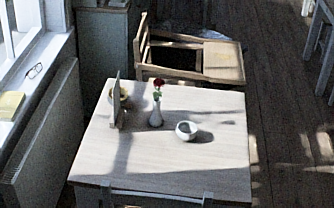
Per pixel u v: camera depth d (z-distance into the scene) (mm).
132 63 2872
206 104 1849
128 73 2666
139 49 1970
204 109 1817
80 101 2394
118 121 1670
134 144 1607
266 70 3560
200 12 4528
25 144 1646
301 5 4957
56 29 2263
